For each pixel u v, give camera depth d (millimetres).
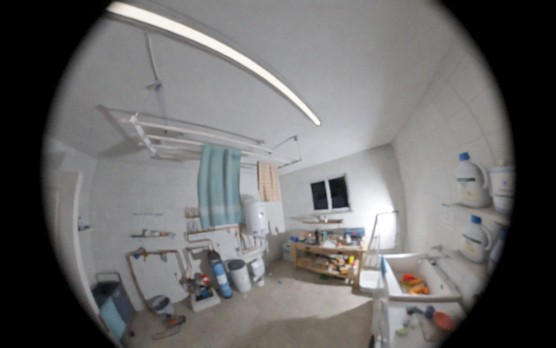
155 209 785
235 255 1520
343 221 1574
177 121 438
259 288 1124
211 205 390
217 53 166
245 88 394
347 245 1130
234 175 524
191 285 617
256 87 401
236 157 553
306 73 332
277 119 692
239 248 1638
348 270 987
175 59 123
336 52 199
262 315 557
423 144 345
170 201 1009
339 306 511
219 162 472
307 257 1728
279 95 474
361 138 1014
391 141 1022
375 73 231
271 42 183
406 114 417
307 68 303
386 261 496
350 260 1154
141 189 666
